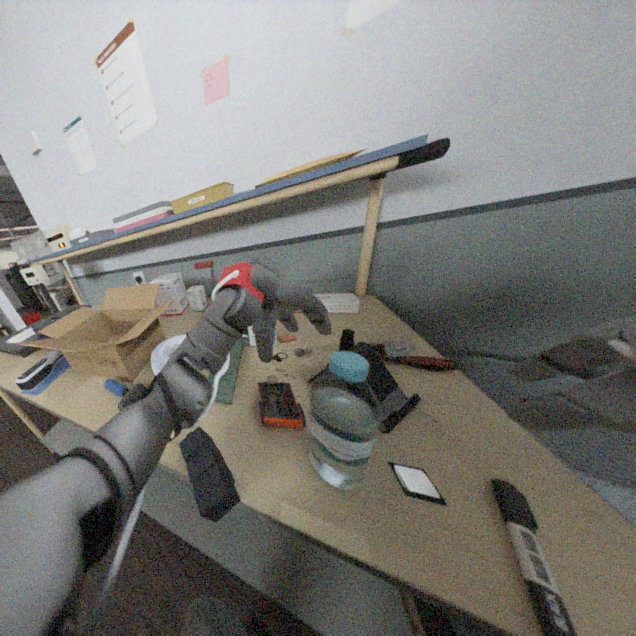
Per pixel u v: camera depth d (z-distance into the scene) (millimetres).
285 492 261
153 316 529
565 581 167
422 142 341
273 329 272
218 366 229
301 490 259
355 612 475
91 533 141
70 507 108
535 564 170
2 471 1250
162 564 736
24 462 1270
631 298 473
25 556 87
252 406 387
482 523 203
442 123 472
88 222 1126
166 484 812
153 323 651
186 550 753
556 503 203
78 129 883
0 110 1023
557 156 430
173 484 806
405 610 463
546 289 522
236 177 708
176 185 813
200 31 575
